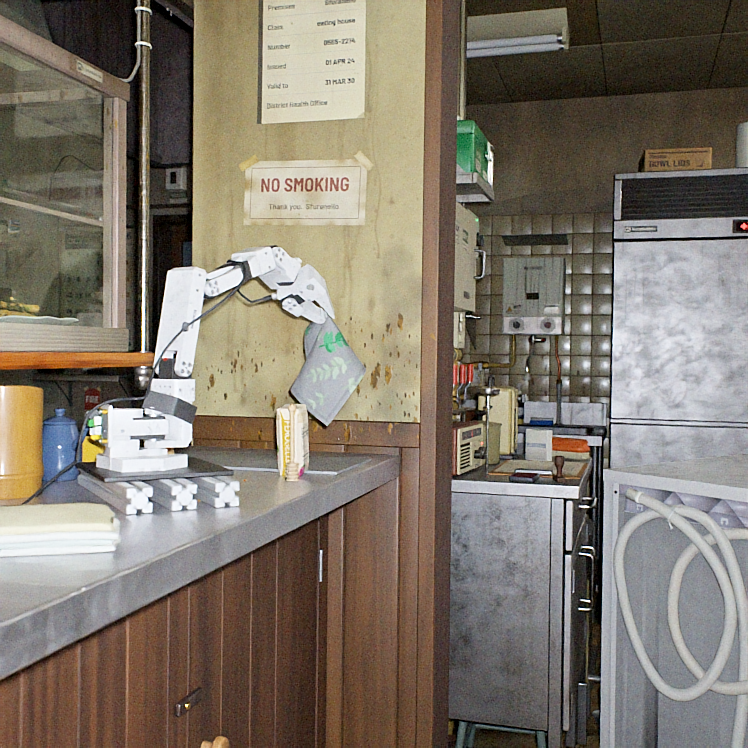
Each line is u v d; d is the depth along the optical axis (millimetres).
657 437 3756
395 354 1653
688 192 3765
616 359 3796
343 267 1678
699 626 1975
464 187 2534
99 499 1126
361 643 1681
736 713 1883
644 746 2085
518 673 2106
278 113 1704
